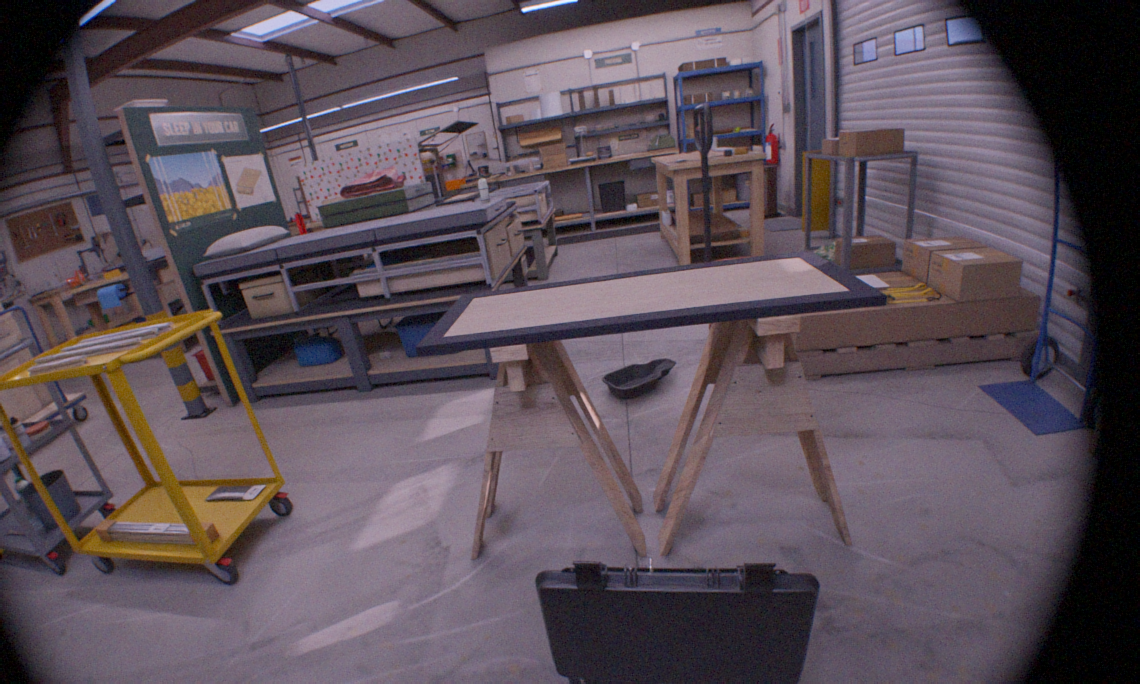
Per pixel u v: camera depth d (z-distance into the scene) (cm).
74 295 461.6
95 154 246.5
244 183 343.3
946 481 150.4
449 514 183.6
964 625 105.8
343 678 127.1
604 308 122.7
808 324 216.4
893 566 127.0
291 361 347.1
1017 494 137.0
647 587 85.5
